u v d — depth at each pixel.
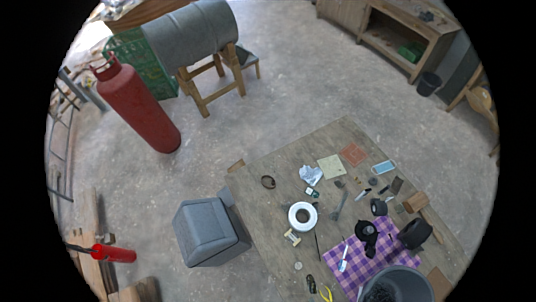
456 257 0.961
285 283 0.988
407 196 1.176
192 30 1.834
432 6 2.351
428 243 1.026
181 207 1.186
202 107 2.480
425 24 2.096
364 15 2.875
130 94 1.567
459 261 0.945
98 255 1.353
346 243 1.068
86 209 1.854
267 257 1.058
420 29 2.225
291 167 1.324
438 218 1.090
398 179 1.235
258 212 1.186
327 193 1.221
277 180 1.283
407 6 2.311
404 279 0.850
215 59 2.766
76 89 2.762
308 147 1.396
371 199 1.168
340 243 1.070
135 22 3.131
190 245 1.109
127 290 1.288
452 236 1.026
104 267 1.596
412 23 2.279
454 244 1.001
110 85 1.438
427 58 2.349
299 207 1.077
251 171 1.326
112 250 1.504
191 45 1.896
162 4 3.216
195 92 2.262
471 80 1.972
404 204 1.128
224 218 1.300
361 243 1.061
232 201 1.990
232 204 2.022
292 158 1.358
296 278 0.997
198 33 1.873
